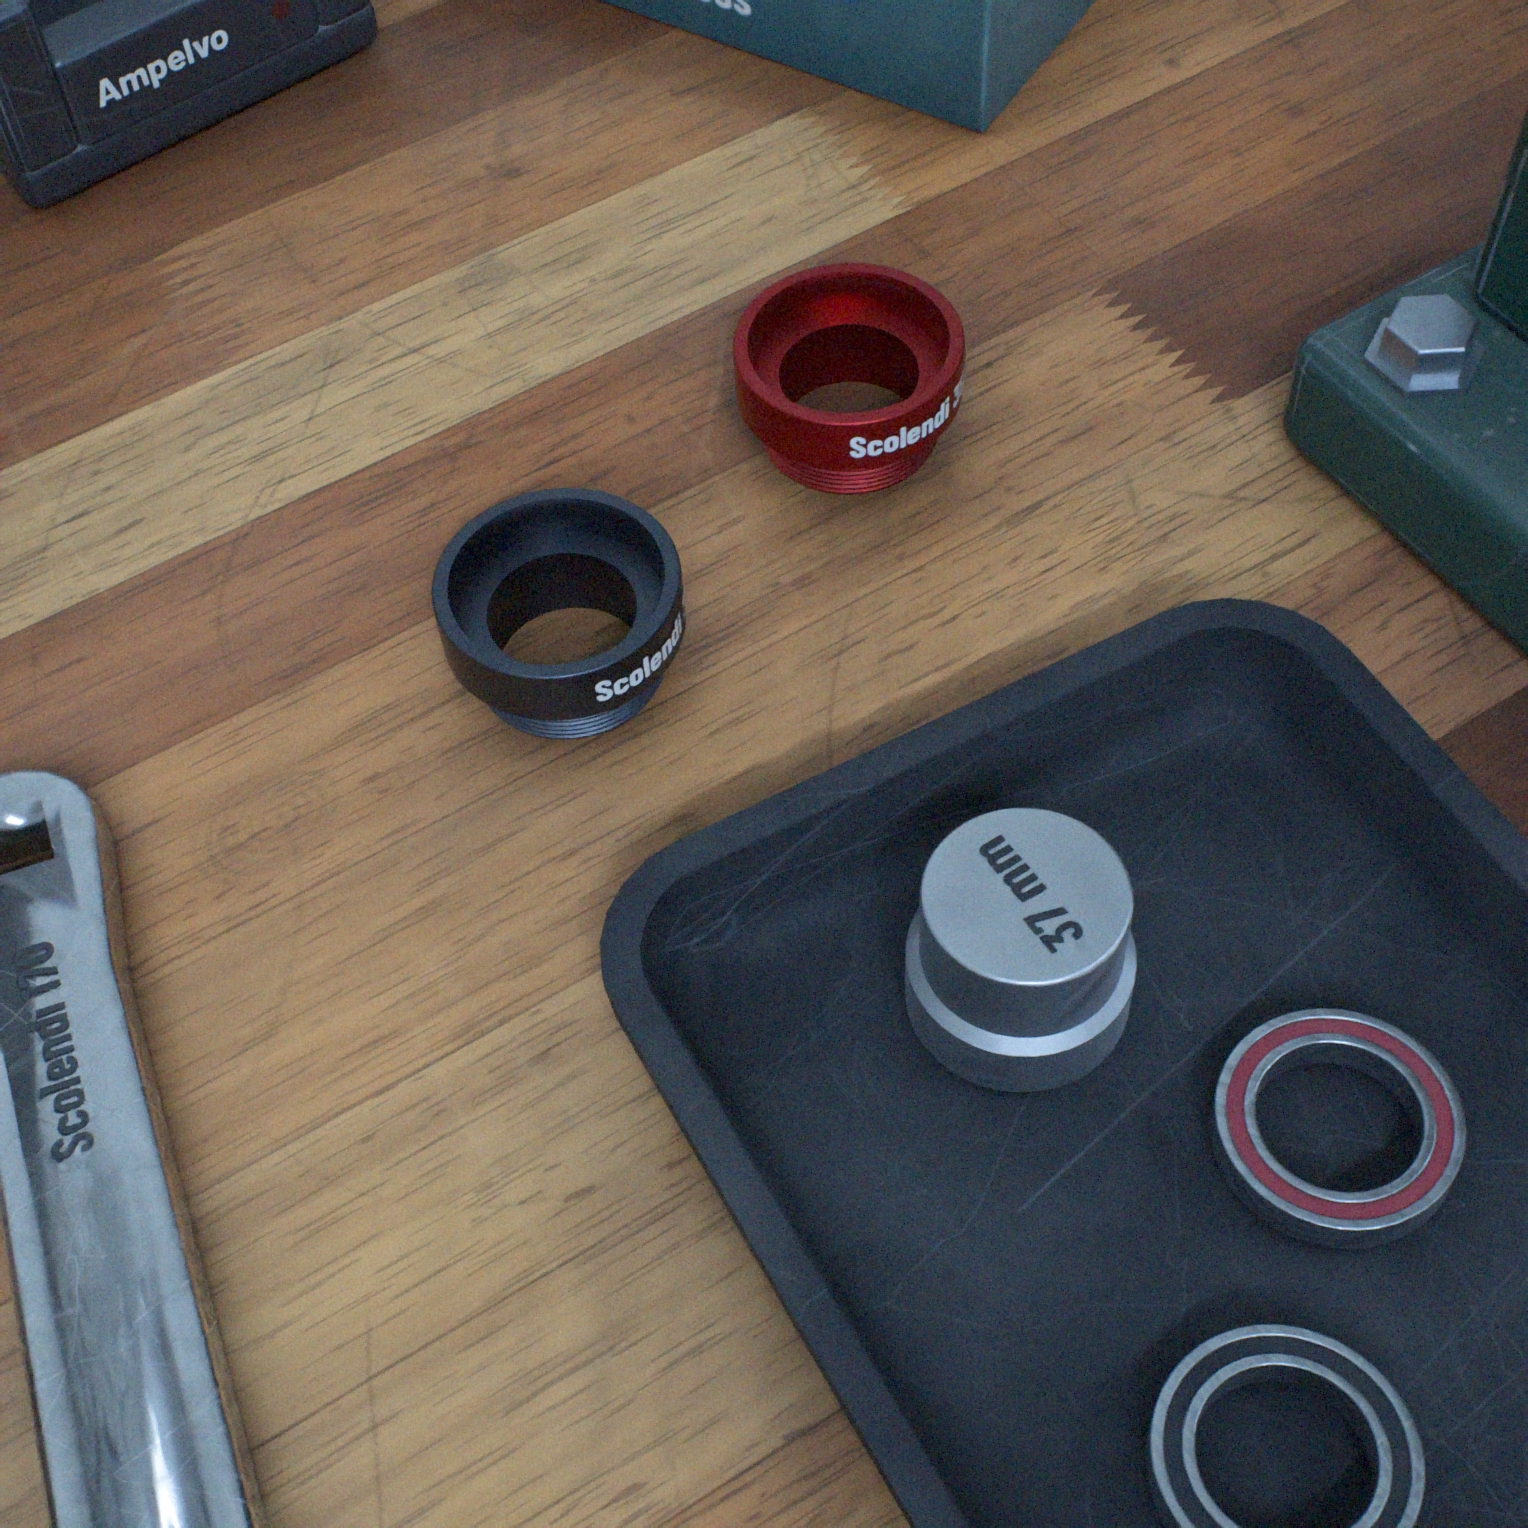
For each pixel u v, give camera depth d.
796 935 0.366
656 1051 0.334
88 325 0.469
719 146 0.491
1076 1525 0.308
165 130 0.492
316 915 0.378
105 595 0.424
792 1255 0.314
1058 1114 0.345
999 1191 0.338
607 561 0.401
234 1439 0.313
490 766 0.395
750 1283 0.335
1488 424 0.391
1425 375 0.395
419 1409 0.326
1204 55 0.500
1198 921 0.364
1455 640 0.399
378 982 0.370
